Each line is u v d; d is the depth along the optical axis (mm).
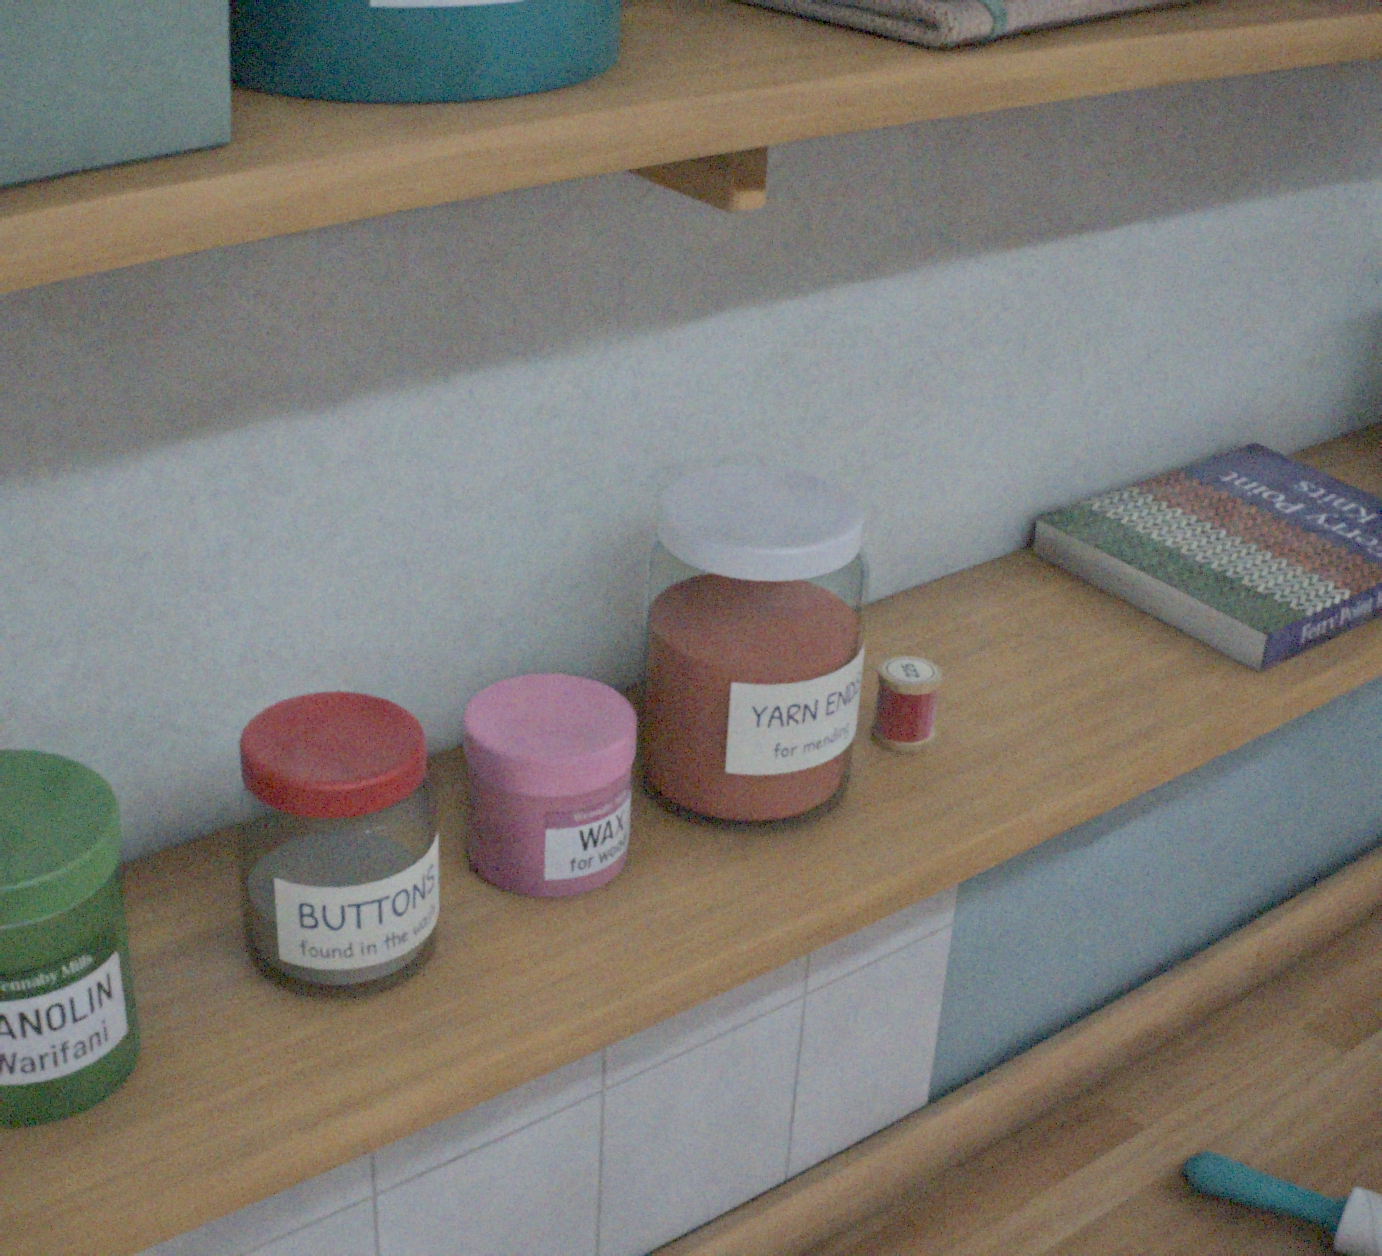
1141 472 1285
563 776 880
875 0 778
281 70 666
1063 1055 1469
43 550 831
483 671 1009
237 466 874
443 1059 813
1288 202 1274
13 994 732
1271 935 1606
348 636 948
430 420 929
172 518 864
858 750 1029
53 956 734
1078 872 1426
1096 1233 1383
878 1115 1372
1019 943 1415
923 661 1034
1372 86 1285
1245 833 1560
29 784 768
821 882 930
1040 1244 1373
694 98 689
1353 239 1338
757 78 715
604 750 885
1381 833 1720
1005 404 1176
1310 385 1372
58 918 729
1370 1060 1551
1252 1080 1528
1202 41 842
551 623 1024
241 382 859
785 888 925
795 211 1016
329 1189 1070
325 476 905
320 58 660
